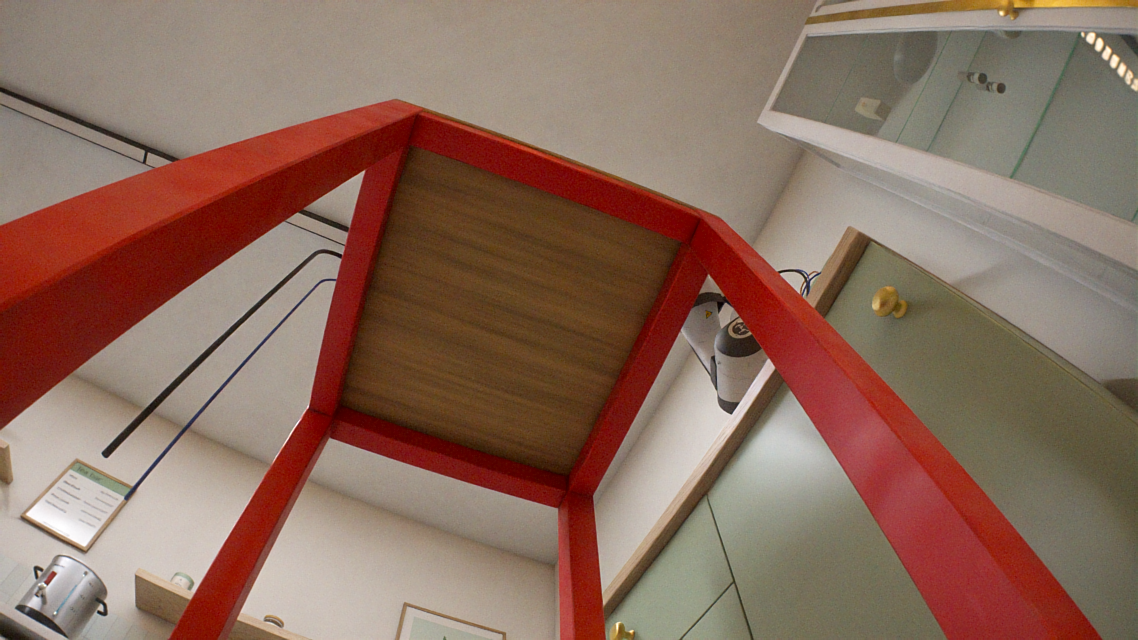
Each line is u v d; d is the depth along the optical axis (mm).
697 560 758
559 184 609
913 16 1070
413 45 2053
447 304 701
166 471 2445
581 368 731
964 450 428
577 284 689
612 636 816
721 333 965
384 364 733
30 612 1339
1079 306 856
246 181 244
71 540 1883
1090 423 322
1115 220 521
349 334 679
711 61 2059
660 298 675
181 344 2546
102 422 2480
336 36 2036
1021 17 749
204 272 229
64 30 1978
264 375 2598
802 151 2179
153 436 2578
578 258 677
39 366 134
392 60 2074
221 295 2446
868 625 443
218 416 2697
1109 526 278
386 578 2513
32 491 1969
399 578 2545
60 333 140
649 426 2624
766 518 658
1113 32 565
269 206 280
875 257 648
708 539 756
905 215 1459
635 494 2462
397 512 2896
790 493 636
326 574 2389
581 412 756
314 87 2109
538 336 715
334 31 2029
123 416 2582
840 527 535
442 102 2135
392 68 2085
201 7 1976
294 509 2628
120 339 2544
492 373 736
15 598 1566
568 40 2043
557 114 2149
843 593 490
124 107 2119
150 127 2156
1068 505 315
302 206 333
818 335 353
